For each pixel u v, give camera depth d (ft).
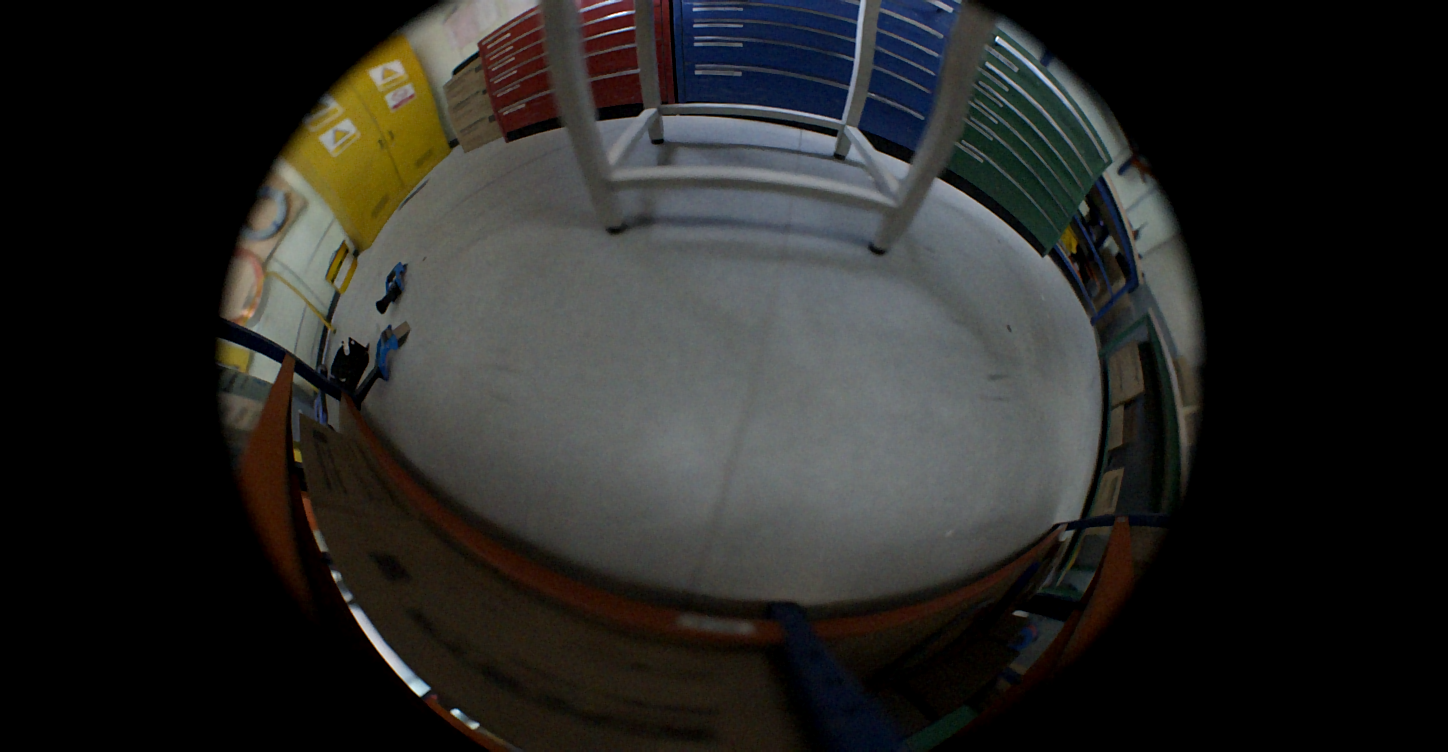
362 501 0.357
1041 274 1.649
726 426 1.256
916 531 1.080
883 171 1.202
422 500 0.796
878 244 1.421
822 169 1.774
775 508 1.153
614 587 1.028
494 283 1.487
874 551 1.066
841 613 0.952
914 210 1.087
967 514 1.074
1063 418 1.170
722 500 1.165
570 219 1.613
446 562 0.530
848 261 1.500
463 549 0.701
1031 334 1.401
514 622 0.414
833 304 1.419
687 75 1.461
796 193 1.178
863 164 1.845
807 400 1.285
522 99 1.411
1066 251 1.331
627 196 1.659
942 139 0.556
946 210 1.731
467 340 1.382
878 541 1.081
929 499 1.127
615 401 1.287
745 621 0.787
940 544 1.036
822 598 0.998
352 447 0.655
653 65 0.936
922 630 0.530
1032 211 1.232
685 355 1.345
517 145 2.163
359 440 0.781
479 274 1.517
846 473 1.189
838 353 1.346
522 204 1.705
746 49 0.952
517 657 0.193
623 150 1.227
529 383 1.310
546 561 1.052
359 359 1.256
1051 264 1.784
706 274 1.465
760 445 1.232
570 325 1.393
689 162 1.772
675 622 0.716
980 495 1.100
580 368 1.330
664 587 1.038
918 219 1.651
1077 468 0.913
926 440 1.218
